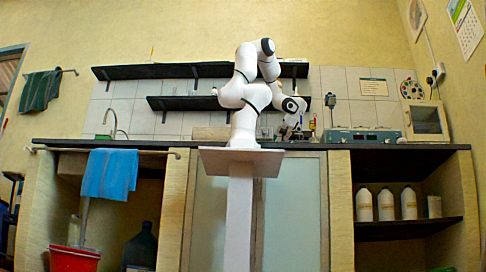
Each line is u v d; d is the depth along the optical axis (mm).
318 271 1595
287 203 1741
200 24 2995
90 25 3115
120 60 2901
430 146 1781
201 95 2484
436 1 2144
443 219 1653
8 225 2179
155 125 2617
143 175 2387
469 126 1814
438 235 1933
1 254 2015
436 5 2155
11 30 3256
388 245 2154
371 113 2540
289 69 2595
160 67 2634
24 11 3360
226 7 3058
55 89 2791
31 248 1747
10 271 1862
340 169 1784
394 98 2578
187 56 2861
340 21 2919
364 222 1691
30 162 1916
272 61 1971
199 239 1696
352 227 1659
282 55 2803
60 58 2982
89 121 2671
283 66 2565
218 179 1815
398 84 2626
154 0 3169
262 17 2982
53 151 2069
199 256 1662
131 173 1766
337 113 2557
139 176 2414
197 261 1652
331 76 2688
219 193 1785
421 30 2474
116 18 3116
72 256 1752
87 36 3058
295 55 2796
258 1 3065
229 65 2586
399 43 2796
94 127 2645
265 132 2459
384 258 2122
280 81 2697
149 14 3096
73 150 1858
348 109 2565
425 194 2202
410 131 2049
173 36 2961
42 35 3142
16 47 3126
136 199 2400
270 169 1624
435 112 2199
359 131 2051
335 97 2364
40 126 2700
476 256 1516
